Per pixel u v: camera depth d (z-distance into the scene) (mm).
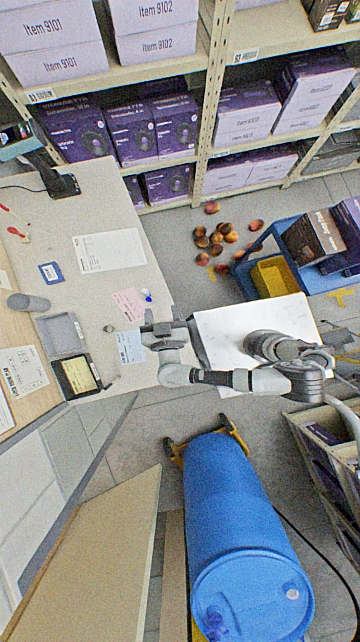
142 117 917
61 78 716
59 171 738
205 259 1555
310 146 1471
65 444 674
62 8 571
